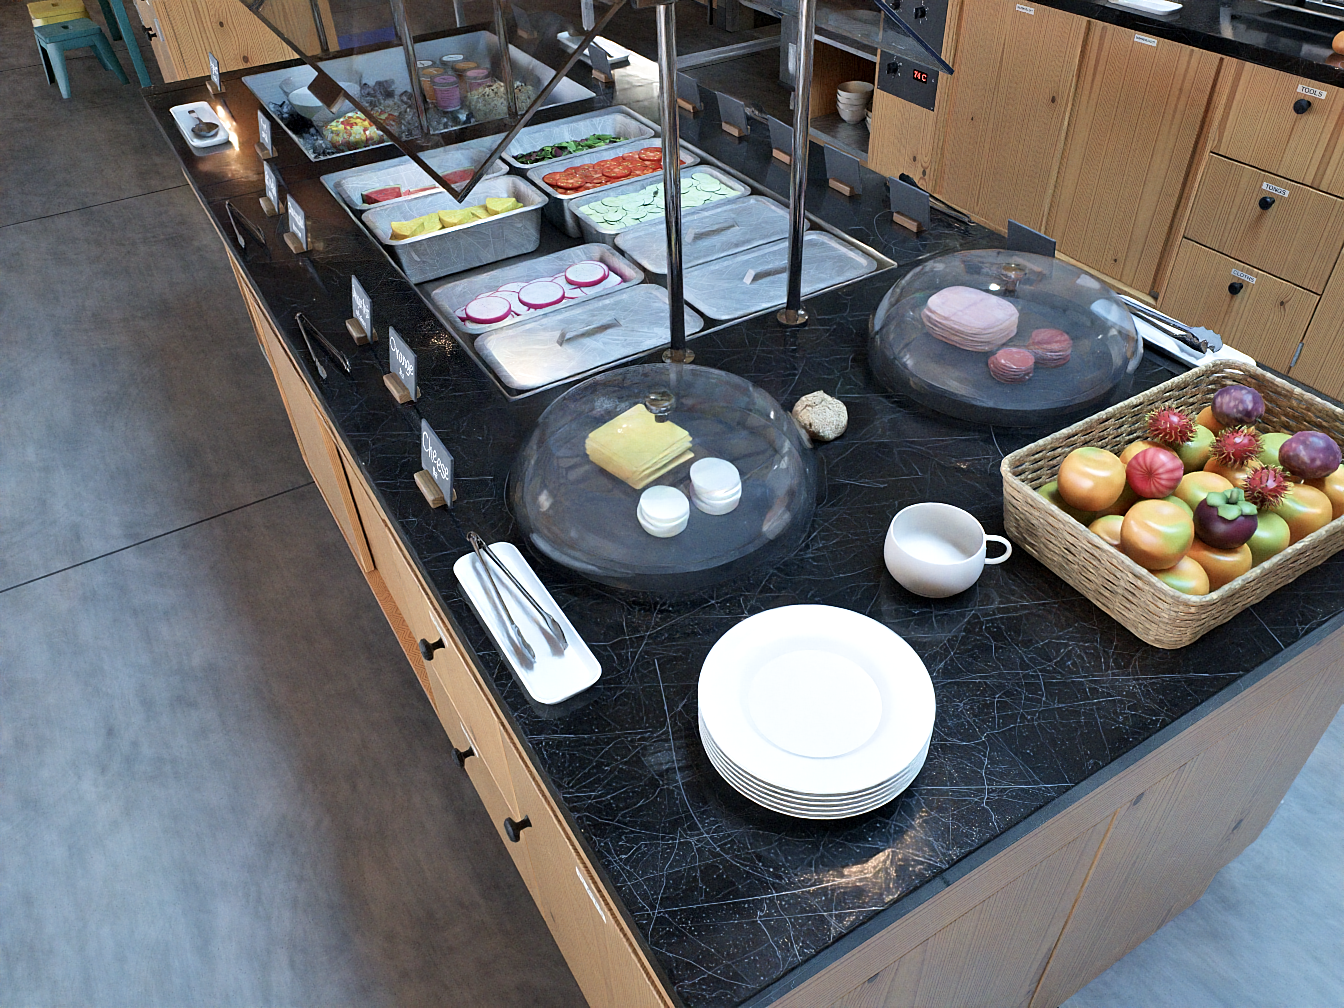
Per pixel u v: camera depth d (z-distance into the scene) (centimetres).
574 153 204.8
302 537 246.4
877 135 371.4
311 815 186.6
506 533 115.6
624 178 196.9
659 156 203.9
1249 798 143.0
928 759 90.2
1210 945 162.4
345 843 181.9
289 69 253.4
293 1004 160.2
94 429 285.0
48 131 475.1
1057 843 105.3
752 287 159.8
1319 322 254.3
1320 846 174.9
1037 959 129.5
